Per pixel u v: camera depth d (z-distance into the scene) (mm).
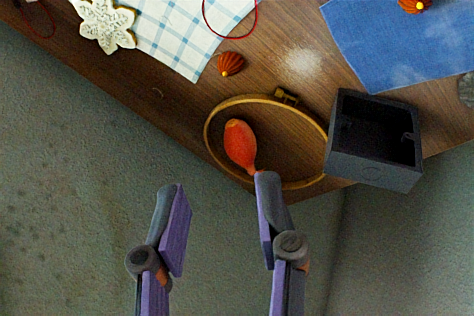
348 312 573
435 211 532
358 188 756
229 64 304
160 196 158
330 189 441
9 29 421
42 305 346
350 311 571
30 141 400
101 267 406
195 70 344
